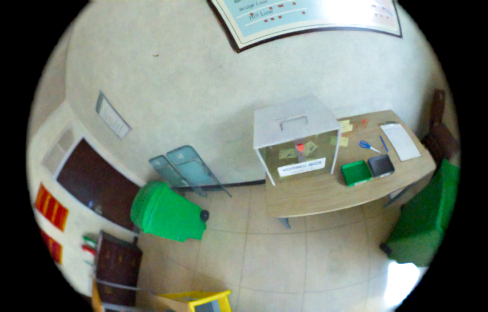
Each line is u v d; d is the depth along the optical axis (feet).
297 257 2.614
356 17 0.602
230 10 1.063
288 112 1.536
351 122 2.010
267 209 1.760
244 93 2.256
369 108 1.857
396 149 1.136
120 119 2.924
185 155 3.838
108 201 4.408
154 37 1.309
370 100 1.713
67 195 1.811
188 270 3.321
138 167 5.562
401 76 0.891
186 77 2.046
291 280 2.182
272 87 2.090
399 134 1.193
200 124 2.959
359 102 1.853
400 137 1.156
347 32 0.932
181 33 1.351
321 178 1.681
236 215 4.396
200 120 2.864
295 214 1.528
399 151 1.078
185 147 3.594
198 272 3.188
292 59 1.626
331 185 1.534
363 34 0.801
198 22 1.223
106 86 1.940
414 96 0.928
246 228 3.900
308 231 3.001
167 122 2.984
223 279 2.811
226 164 4.136
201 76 2.034
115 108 2.595
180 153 3.824
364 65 1.248
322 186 1.597
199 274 3.119
